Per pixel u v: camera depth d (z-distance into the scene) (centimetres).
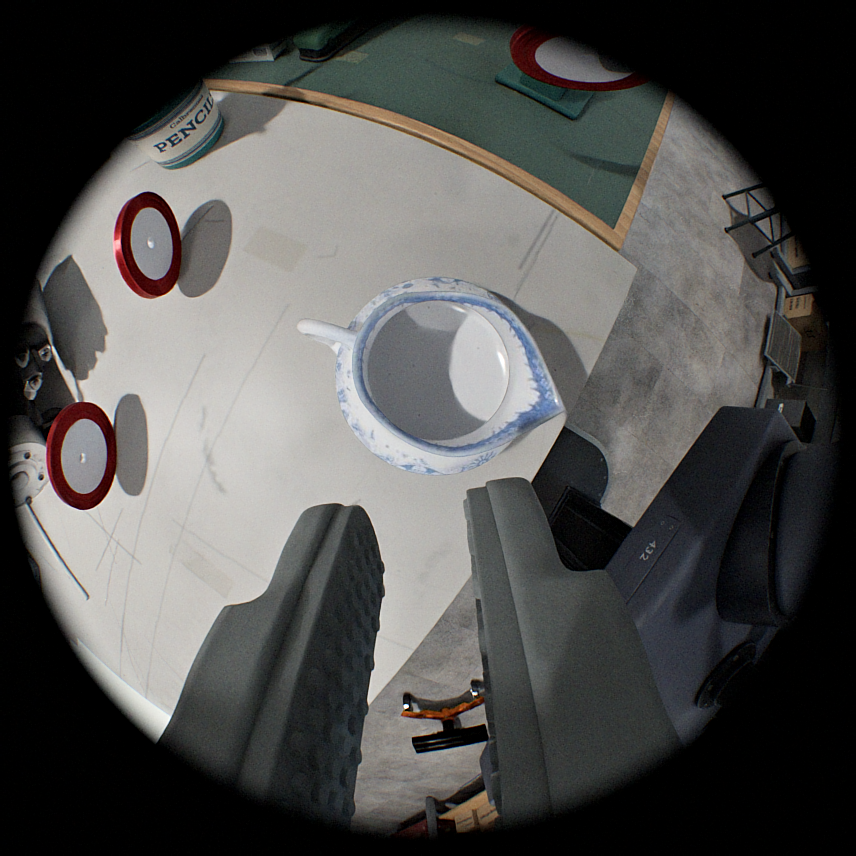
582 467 94.8
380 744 127.6
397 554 24.8
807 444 89.3
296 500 24.1
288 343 23.2
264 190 22.1
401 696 125.0
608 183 25.4
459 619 122.9
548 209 23.5
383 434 19.0
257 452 23.7
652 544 23.6
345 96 23.3
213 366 23.0
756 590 16.1
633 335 118.4
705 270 118.4
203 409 23.2
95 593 23.6
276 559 24.3
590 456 94.7
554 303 24.0
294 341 23.3
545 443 24.8
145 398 22.8
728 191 116.1
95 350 22.0
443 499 24.7
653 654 20.1
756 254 116.2
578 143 24.9
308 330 16.1
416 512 24.6
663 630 20.0
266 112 21.2
